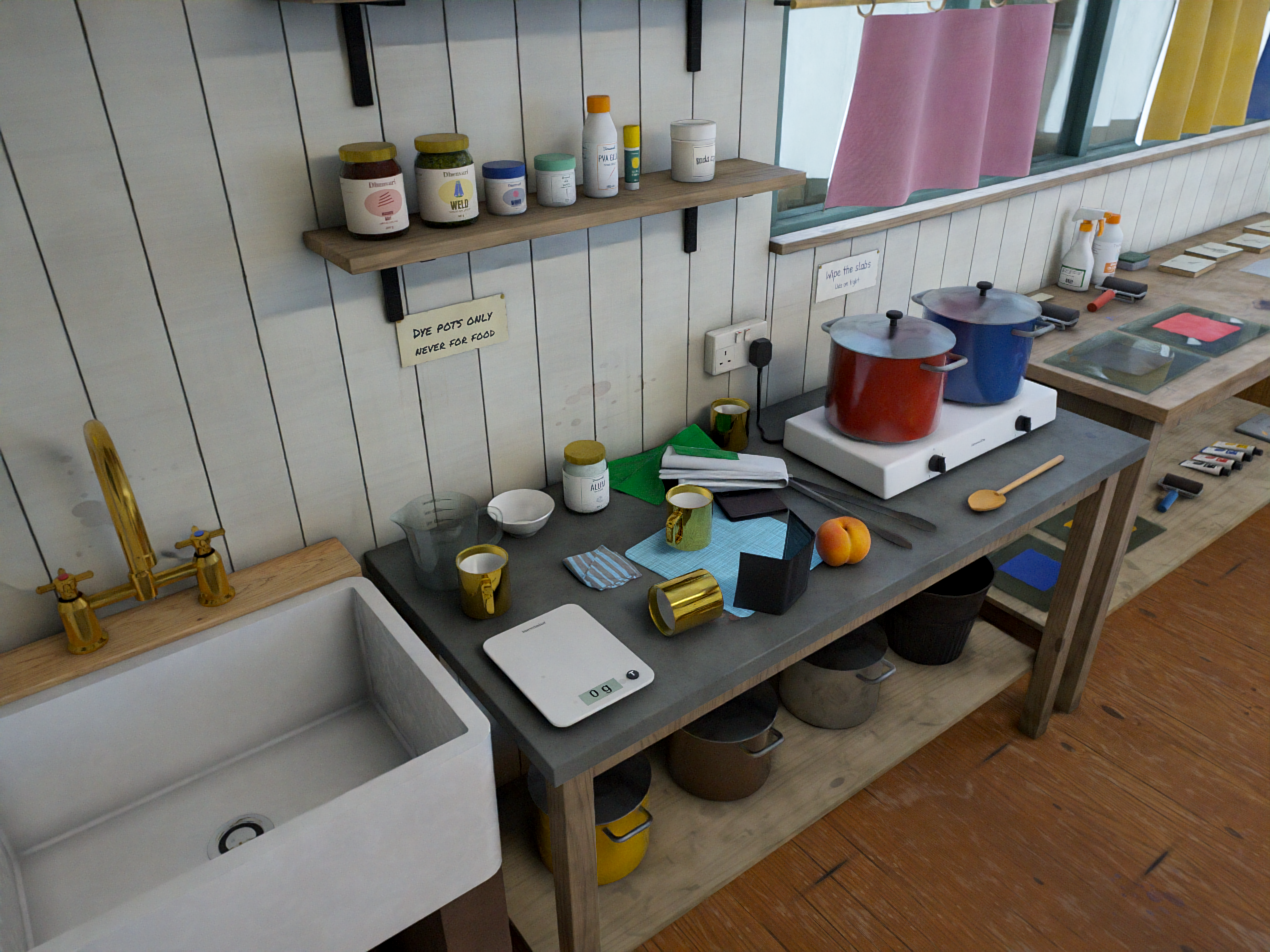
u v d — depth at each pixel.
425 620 1.444
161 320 1.269
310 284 1.372
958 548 1.599
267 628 1.397
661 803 1.899
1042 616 2.409
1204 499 2.903
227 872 1.003
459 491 1.684
